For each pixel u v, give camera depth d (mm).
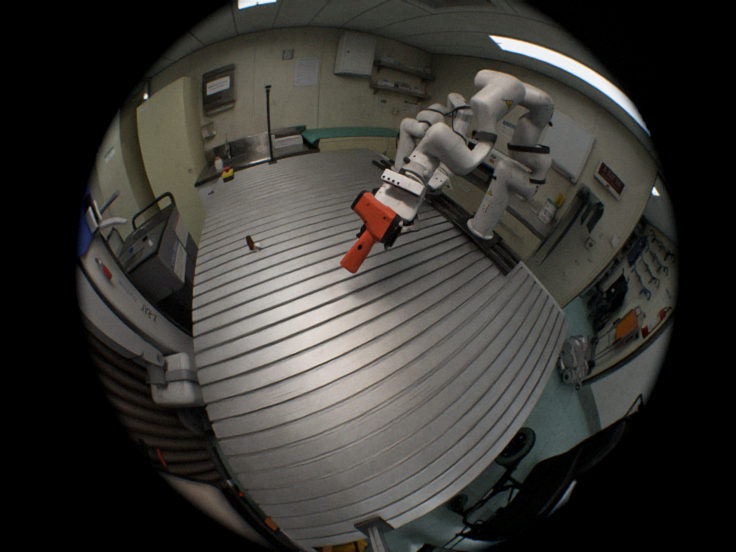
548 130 737
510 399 308
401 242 612
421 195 361
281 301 418
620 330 672
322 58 888
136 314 238
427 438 258
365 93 1370
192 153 715
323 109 1333
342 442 241
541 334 436
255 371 308
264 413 246
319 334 384
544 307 511
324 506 125
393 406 303
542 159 354
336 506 130
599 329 1148
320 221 634
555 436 582
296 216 635
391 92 1459
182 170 716
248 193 721
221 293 394
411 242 631
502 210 570
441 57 1094
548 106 210
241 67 585
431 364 369
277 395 279
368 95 1401
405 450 240
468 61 918
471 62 904
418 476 196
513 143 398
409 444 249
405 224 421
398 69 1187
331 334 388
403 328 421
